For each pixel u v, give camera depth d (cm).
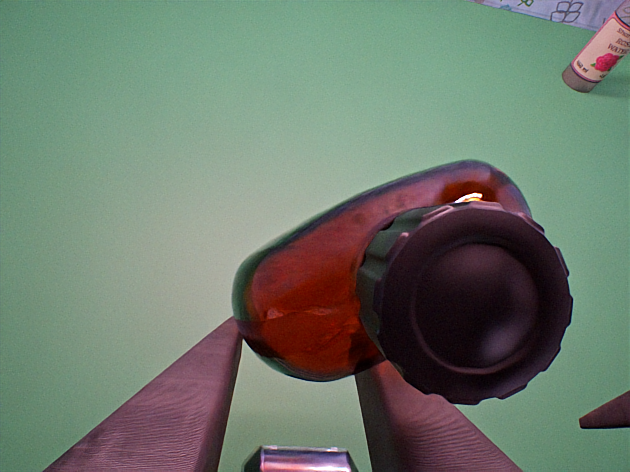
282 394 40.8
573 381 47.6
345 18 72.3
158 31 61.7
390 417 9.7
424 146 61.0
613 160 68.0
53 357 38.4
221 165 52.4
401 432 9.2
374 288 6.2
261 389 40.6
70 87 53.6
